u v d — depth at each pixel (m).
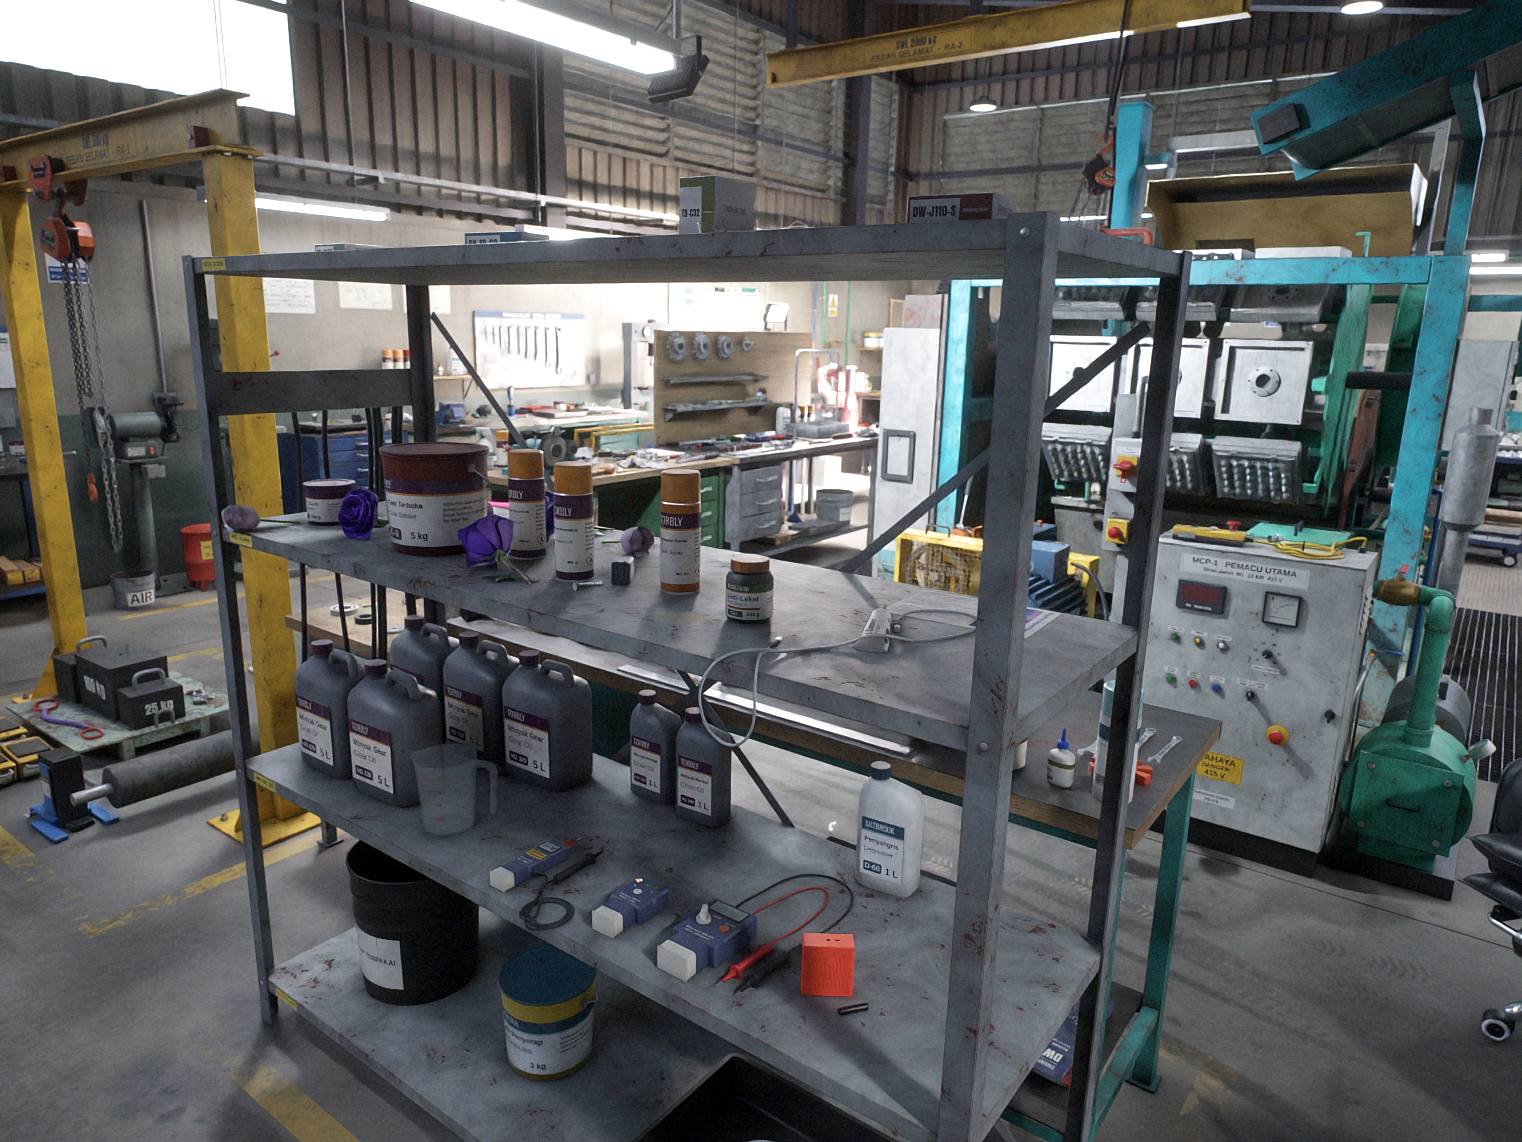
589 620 1.498
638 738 2.092
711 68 10.203
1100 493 5.903
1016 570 1.051
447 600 1.670
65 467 5.345
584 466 1.681
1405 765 3.005
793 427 7.297
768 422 7.489
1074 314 4.759
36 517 4.182
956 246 1.033
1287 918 2.912
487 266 1.518
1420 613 4.040
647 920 1.685
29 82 5.703
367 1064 2.129
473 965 2.377
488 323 8.157
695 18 9.945
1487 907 2.992
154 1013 2.411
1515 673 5.138
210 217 2.922
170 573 6.495
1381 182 5.880
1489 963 2.721
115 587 5.651
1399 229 5.910
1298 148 3.278
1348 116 3.030
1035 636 1.467
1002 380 1.024
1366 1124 2.152
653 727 2.061
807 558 7.351
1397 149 10.346
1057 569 3.791
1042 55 12.292
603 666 2.335
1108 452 4.808
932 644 1.419
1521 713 4.583
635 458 5.622
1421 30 10.063
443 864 1.845
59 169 3.536
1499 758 4.090
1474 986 2.623
